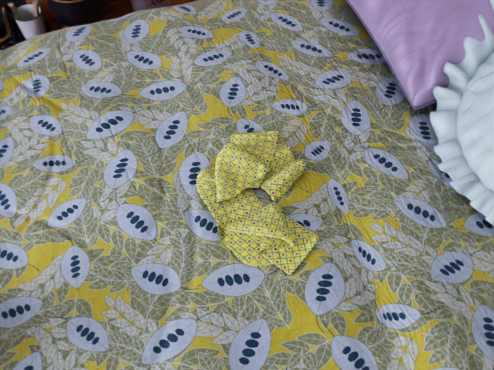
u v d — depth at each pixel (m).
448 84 1.077
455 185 0.962
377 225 0.947
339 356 0.817
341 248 0.925
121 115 1.096
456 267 0.904
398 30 1.109
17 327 0.863
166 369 0.807
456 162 0.988
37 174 1.024
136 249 0.932
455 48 1.058
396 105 1.121
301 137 1.066
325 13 1.311
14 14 2.289
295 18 1.300
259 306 0.866
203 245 0.931
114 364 0.819
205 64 1.188
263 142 1.039
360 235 0.944
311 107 1.106
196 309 0.863
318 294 0.872
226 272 0.899
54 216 0.977
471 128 0.991
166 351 0.825
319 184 1.002
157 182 1.006
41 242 0.950
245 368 0.807
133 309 0.871
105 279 0.903
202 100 1.118
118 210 0.972
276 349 0.825
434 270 0.894
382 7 1.155
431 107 1.131
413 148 1.052
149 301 0.878
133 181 1.006
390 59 1.130
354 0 1.234
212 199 0.965
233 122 1.083
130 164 1.031
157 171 1.022
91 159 1.043
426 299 0.861
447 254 0.918
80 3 2.211
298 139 1.062
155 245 0.935
